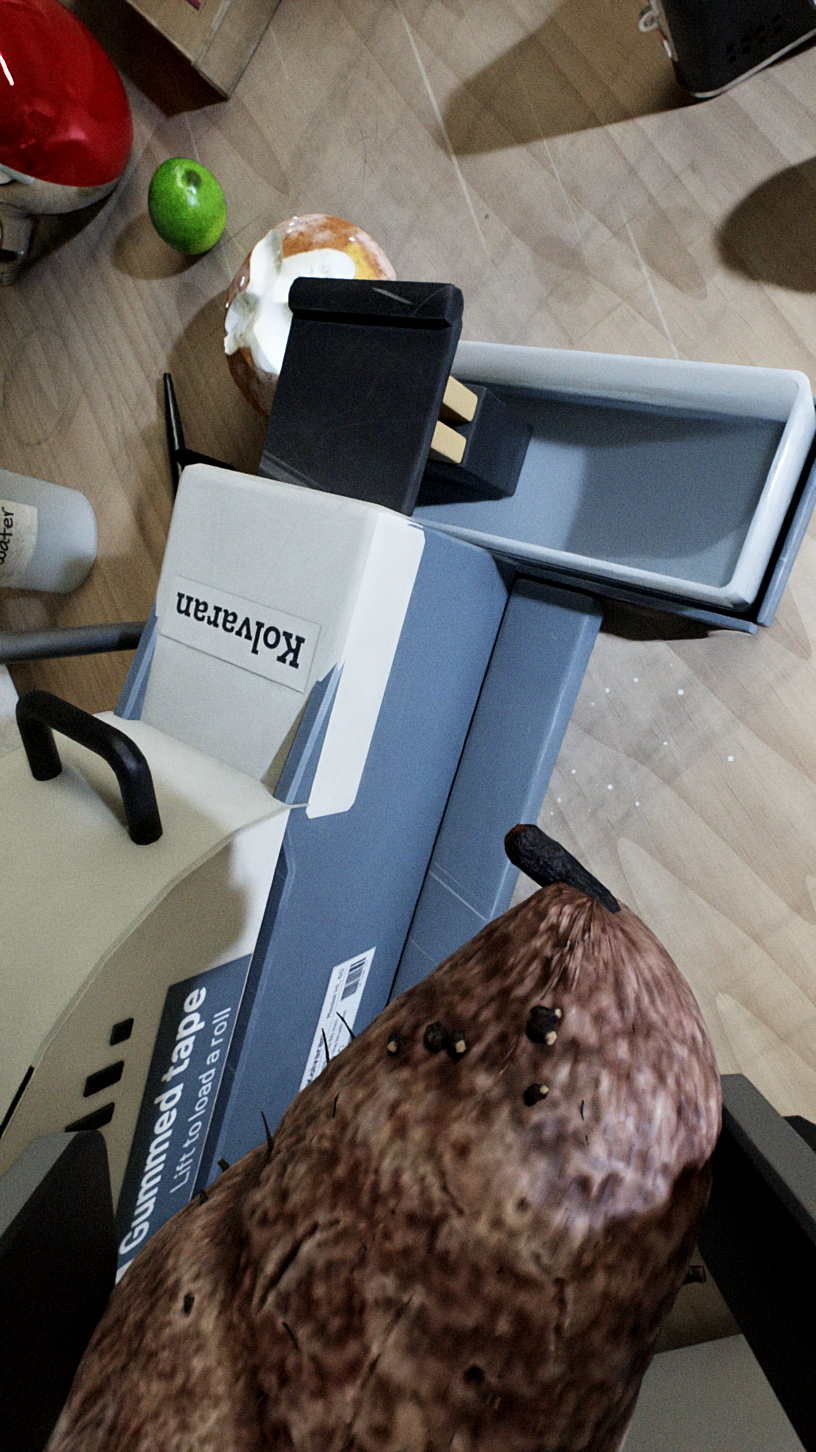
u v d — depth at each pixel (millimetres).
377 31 372
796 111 277
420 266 363
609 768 321
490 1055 74
